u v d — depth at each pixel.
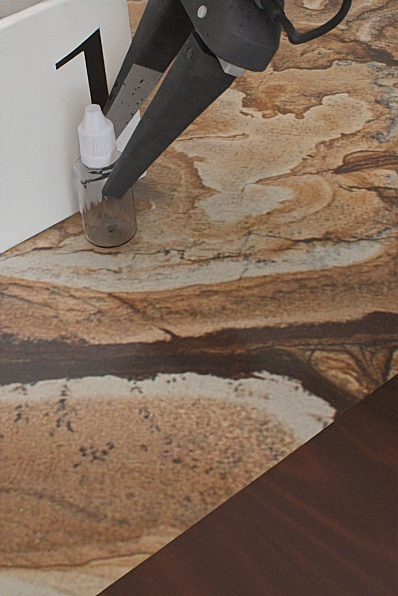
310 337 0.499
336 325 0.504
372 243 0.549
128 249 0.558
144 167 0.513
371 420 0.459
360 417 0.461
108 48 0.531
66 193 0.569
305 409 0.466
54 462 0.452
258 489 0.435
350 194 0.582
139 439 0.459
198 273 0.539
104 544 0.418
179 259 0.549
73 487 0.441
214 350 0.497
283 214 0.572
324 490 0.433
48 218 0.570
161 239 0.562
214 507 0.429
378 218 0.564
